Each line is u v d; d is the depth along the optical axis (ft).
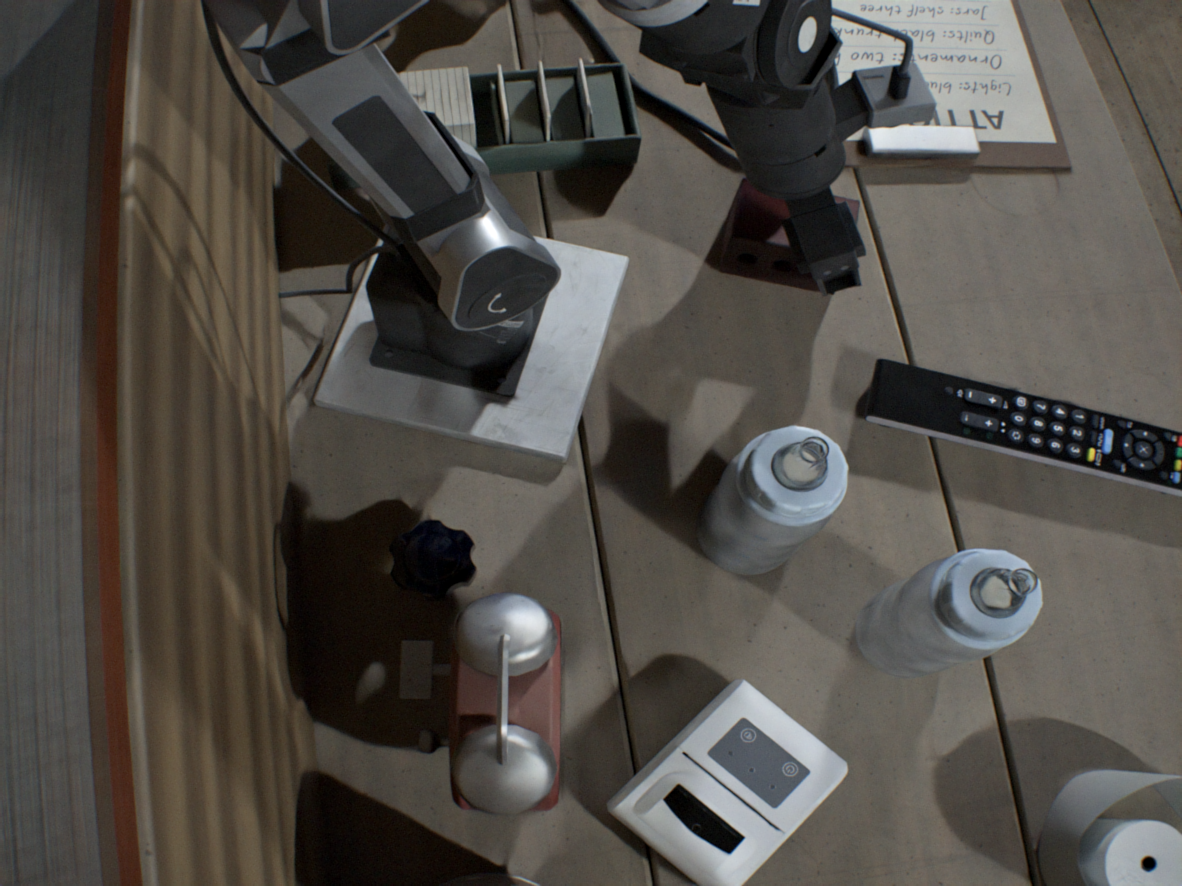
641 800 1.923
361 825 2.005
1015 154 2.573
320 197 2.437
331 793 2.021
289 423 2.258
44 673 0.840
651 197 2.483
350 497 2.214
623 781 2.061
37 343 0.933
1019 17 2.725
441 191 1.592
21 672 0.839
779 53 1.630
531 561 2.192
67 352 0.932
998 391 2.296
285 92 1.215
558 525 2.220
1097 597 2.232
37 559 0.870
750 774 1.960
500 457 2.260
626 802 1.924
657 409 2.314
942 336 2.410
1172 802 2.085
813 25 1.674
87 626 0.857
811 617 2.187
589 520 2.231
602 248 2.432
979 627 1.711
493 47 2.601
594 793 2.051
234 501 1.688
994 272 2.473
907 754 2.106
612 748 2.081
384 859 1.987
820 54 1.746
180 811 1.179
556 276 1.917
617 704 2.110
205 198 1.721
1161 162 5.717
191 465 1.462
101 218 0.991
